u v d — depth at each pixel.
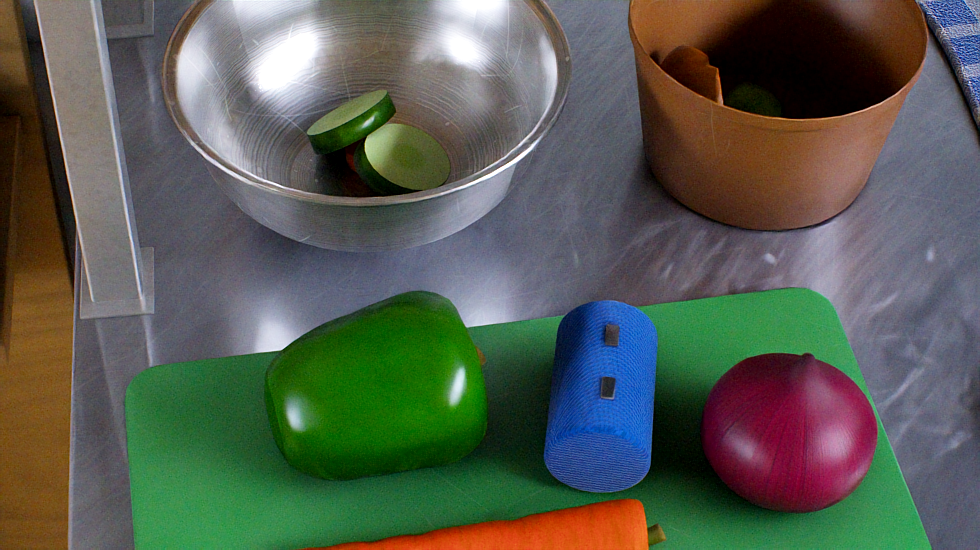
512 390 0.839
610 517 0.752
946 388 0.862
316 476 0.782
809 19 0.980
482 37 0.960
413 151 0.933
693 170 0.911
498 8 0.944
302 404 0.764
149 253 0.906
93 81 0.783
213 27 0.924
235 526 0.784
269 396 0.800
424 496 0.798
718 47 0.996
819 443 0.761
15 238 1.061
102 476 0.814
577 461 0.784
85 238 0.851
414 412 0.760
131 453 0.809
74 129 0.801
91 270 0.867
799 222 0.926
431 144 0.941
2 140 1.100
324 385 0.762
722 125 0.871
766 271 0.911
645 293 0.899
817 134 0.865
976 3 1.056
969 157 0.972
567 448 0.778
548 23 0.914
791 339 0.865
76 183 0.825
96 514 0.800
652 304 0.878
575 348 0.803
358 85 0.977
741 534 0.788
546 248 0.918
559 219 0.932
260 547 0.777
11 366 1.286
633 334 0.807
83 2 0.751
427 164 0.931
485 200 0.867
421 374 0.761
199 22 0.912
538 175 0.953
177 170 0.949
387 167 0.919
